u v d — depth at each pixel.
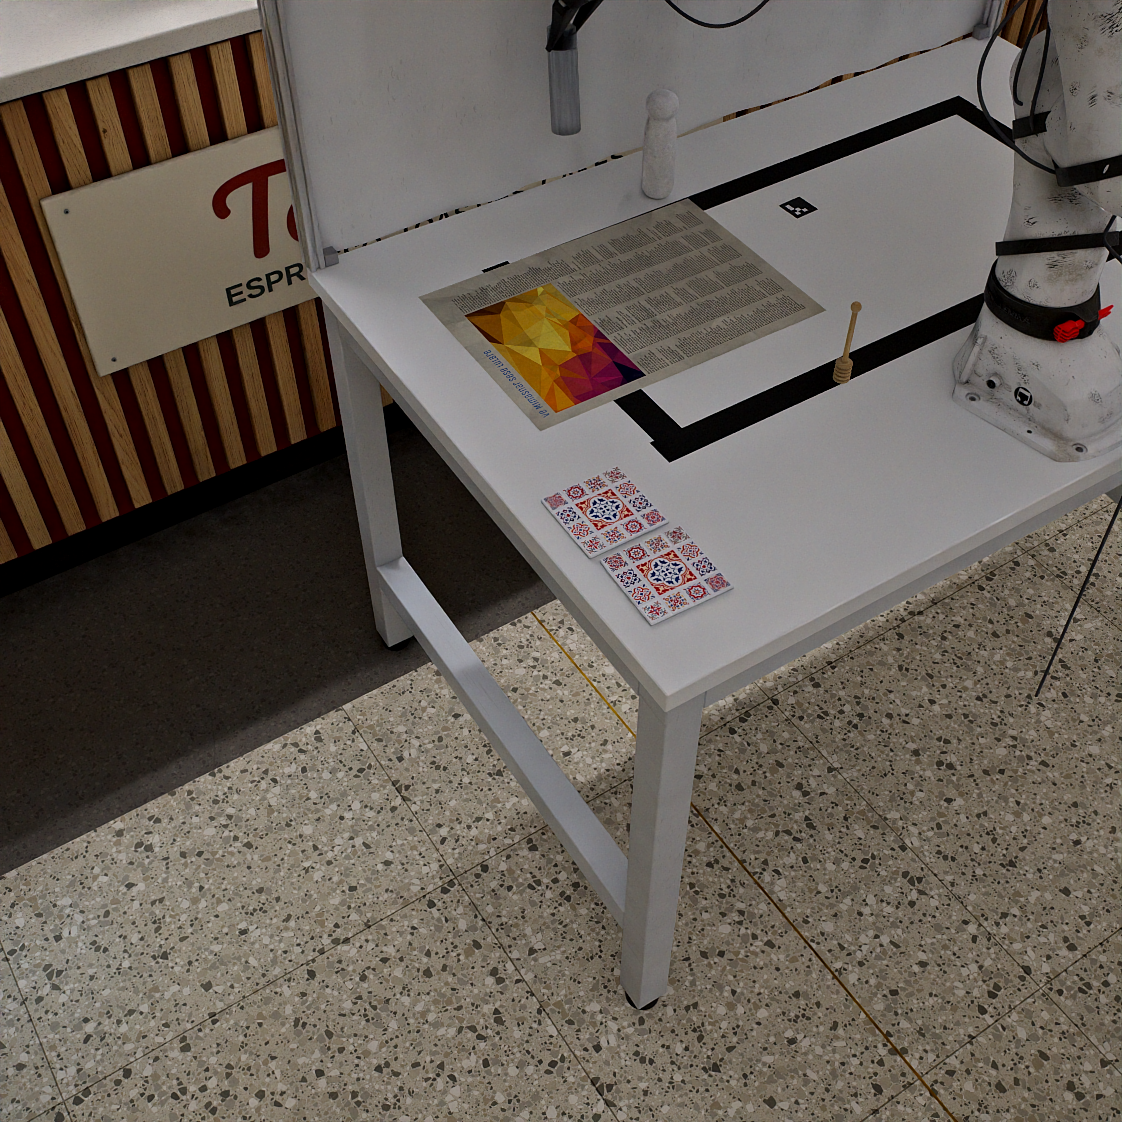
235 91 1.947
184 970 1.892
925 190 1.854
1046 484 1.464
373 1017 1.846
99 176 1.934
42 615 2.332
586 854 1.764
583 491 1.448
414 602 2.058
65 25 1.828
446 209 1.815
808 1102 1.768
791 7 1.914
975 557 1.479
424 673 2.246
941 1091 1.777
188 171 1.973
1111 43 1.219
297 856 2.014
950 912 1.952
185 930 1.933
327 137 1.640
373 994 1.868
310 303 2.268
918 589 1.451
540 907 1.957
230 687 2.227
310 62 1.565
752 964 1.898
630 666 1.322
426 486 2.546
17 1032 1.832
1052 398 1.475
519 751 1.873
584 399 1.558
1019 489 1.459
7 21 1.836
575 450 1.501
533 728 2.171
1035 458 1.492
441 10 1.617
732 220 1.805
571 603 1.422
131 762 2.127
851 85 2.049
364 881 1.986
